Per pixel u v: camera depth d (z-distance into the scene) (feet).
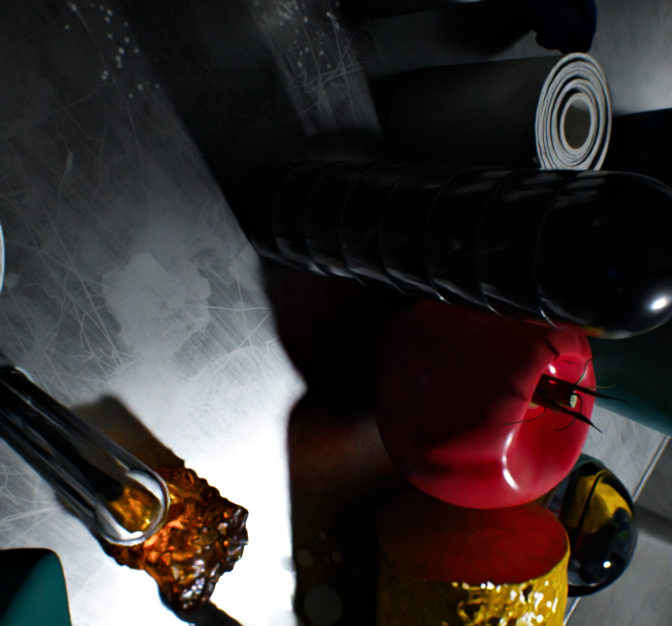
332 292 1.013
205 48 0.826
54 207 0.751
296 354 0.992
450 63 1.080
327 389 1.040
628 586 3.062
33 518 0.796
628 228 0.545
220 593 0.982
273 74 0.889
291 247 0.844
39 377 0.772
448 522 1.087
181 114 0.822
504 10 1.135
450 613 0.976
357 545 1.140
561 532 1.073
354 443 1.095
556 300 0.587
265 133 0.897
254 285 0.927
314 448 1.045
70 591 0.840
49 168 0.741
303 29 0.905
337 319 1.028
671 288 0.554
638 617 2.964
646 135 1.232
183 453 0.905
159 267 0.838
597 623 3.027
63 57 0.730
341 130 0.972
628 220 0.547
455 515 1.111
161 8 0.785
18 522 0.786
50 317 0.768
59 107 0.736
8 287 0.736
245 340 0.934
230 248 0.895
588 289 0.561
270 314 0.952
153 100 0.798
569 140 0.925
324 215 0.783
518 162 0.884
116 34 0.759
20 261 0.739
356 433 1.094
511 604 0.964
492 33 1.127
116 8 0.755
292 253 0.851
